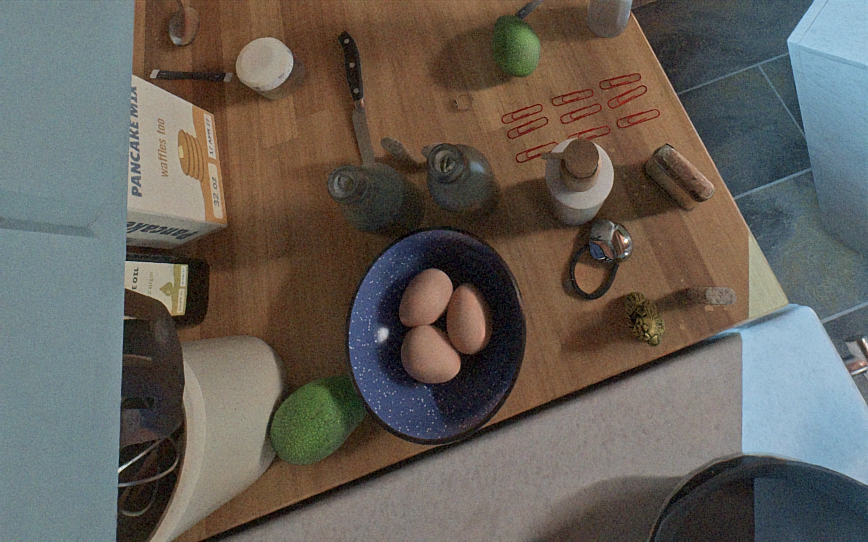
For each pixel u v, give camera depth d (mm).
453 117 602
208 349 428
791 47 861
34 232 121
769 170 1378
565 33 638
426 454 480
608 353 477
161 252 564
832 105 897
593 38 631
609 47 623
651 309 469
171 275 489
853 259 1260
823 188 1132
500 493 446
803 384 460
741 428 450
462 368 479
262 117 628
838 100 876
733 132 1435
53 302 120
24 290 114
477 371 471
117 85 196
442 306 476
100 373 149
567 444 457
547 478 448
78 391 118
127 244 497
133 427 260
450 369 453
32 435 106
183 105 580
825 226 1262
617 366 472
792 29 1560
